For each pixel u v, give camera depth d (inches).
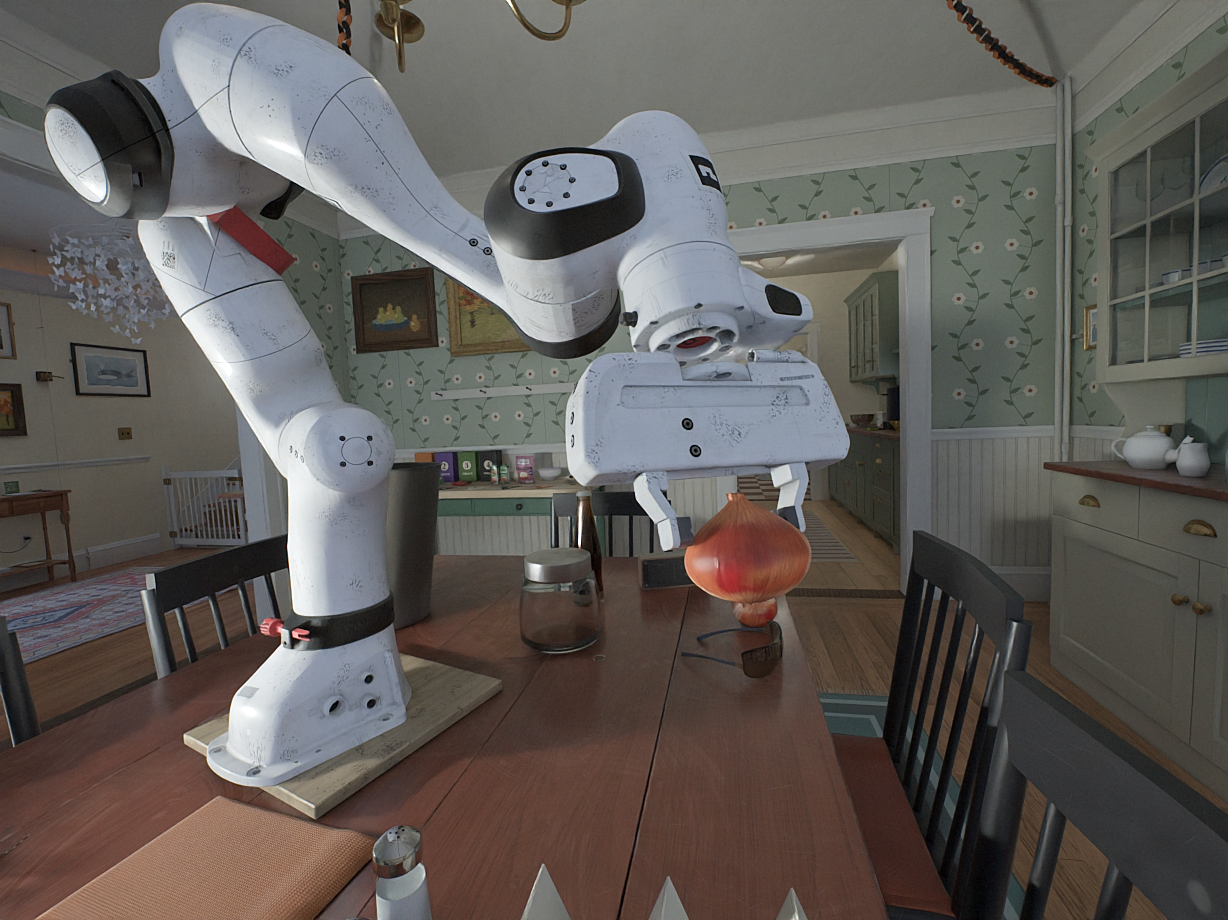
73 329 177.49
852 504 203.02
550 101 103.22
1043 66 97.76
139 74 88.40
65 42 79.80
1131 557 66.69
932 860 29.31
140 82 16.28
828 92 104.09
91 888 16.43
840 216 115.65
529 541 137.83
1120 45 88.32
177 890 16.31
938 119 109.63
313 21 79.38
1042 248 107.90
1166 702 61.76
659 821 18.70
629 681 28.90
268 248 22.13
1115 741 13.74
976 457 113.72
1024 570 113.24
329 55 15.21
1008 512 113.27
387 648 25.22
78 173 16.32
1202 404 74.69
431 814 19.53
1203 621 56.27
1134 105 87.03
